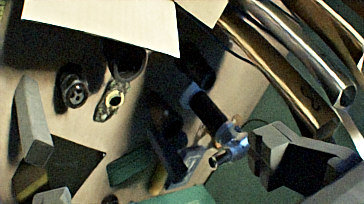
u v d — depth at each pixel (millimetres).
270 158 93
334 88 207
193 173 731
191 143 617
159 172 553
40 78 259
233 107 652
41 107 234
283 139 96
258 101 749
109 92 342
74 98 274
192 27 393
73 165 381
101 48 304
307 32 656
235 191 791
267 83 706
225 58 503
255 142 102
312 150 88
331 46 261
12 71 223
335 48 248
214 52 469
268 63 250
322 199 56
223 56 495
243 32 281
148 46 215
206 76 376
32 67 243
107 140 412
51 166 346
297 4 247
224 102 606
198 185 787
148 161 525
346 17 585
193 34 404
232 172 798
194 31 401
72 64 275
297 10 265
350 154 81
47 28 232
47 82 270
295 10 275
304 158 91
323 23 223
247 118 756
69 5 152
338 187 59
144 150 495
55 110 302
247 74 600
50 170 348
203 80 377
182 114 519
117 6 190
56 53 259
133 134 451
